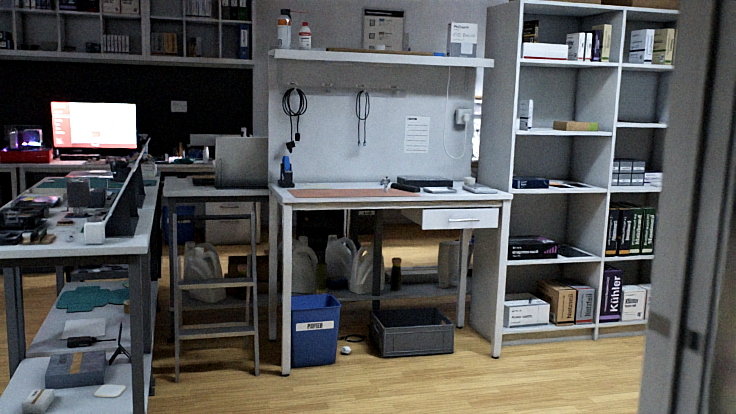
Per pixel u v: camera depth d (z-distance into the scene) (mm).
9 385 2701
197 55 6363
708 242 953
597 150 3904
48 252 2259
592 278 3972
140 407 2455
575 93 4103
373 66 3726
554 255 3827
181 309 3476
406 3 6989
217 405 3015
